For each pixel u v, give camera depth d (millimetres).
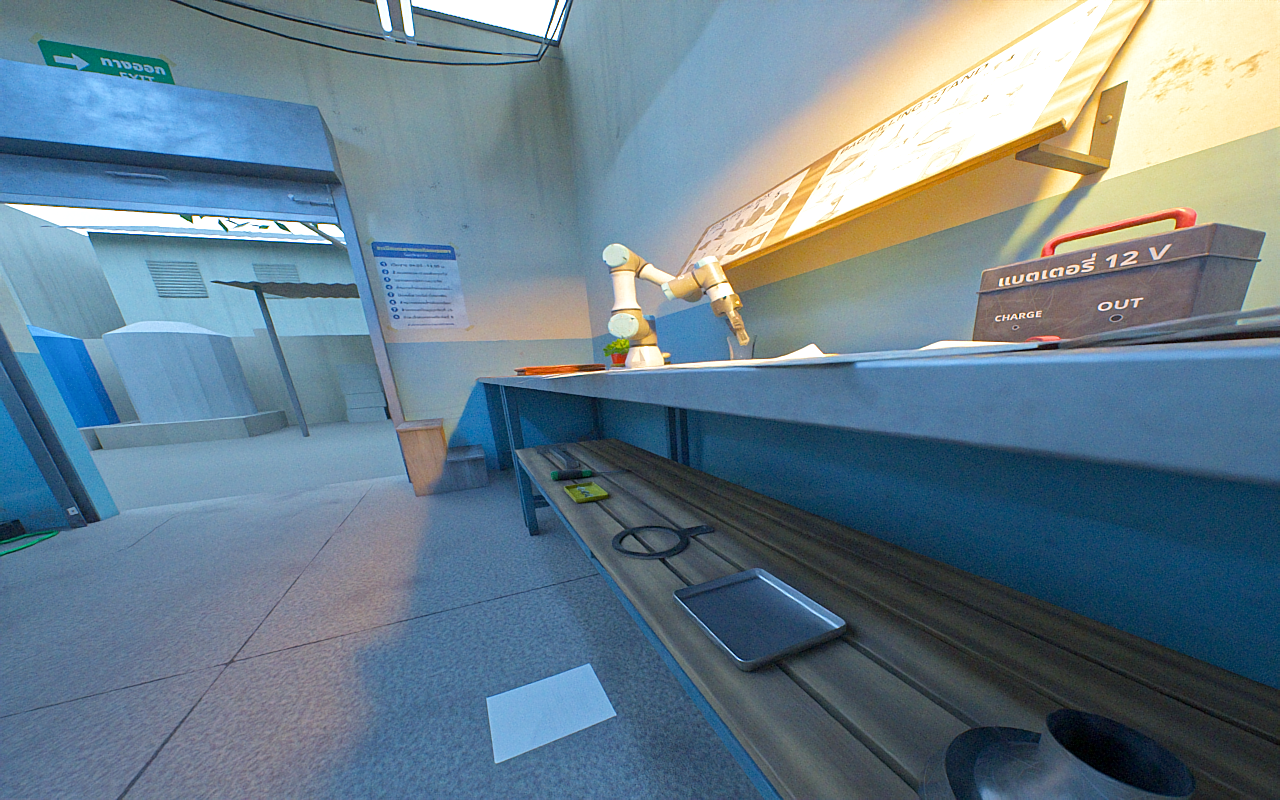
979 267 722
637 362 1273
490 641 951
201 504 2257
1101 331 414
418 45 2039
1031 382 88
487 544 1505
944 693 314
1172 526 576
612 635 949
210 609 1159
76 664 950
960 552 845
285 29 1889
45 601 1257
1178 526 571
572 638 946
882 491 982
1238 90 467
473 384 2555
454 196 2286
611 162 1975
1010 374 91
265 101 1753
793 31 962
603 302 2436
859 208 701
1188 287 360
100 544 1723
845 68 868
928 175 597
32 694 860
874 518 1017
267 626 1060
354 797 609
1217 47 474
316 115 1823
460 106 2200
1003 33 636
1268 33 445
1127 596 631
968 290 743
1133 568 619
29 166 1651
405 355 2379
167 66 1780
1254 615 527
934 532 886
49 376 1941
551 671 844
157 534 1809
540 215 2471
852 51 848
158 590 1288
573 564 1311
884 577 483
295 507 2104
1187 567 570
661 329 1840
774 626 403
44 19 1633
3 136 1521
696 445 1754
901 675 338
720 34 1173
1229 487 525
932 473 865
